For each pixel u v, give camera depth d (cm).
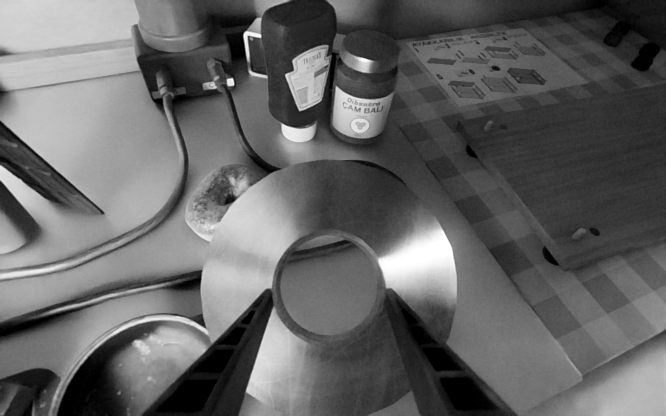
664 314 42.5
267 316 14.5
